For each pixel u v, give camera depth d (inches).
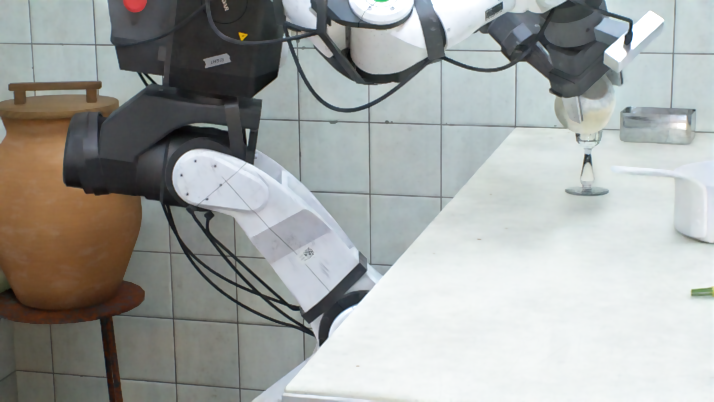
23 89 103.56
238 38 74.91
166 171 78.46
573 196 79.82
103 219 101.77
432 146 106.87
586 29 68.78
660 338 53.78
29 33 113.76
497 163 90.20
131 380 118.43
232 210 78.17
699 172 73.66
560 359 51.46
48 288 102.86
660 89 101.39
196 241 113.94
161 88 80.41
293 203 78.44
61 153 100.85
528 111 104.31
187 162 77.21
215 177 77.49
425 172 107.48
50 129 100.78
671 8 99.92
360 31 63.21
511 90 104.29
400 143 107.50
